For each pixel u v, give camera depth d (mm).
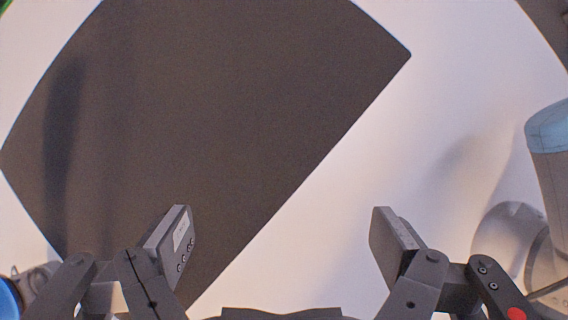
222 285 294
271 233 296
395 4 305
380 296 300
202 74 292
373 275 300
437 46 306
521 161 309
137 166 289
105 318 75
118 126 288
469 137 306
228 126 293
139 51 290
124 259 77
